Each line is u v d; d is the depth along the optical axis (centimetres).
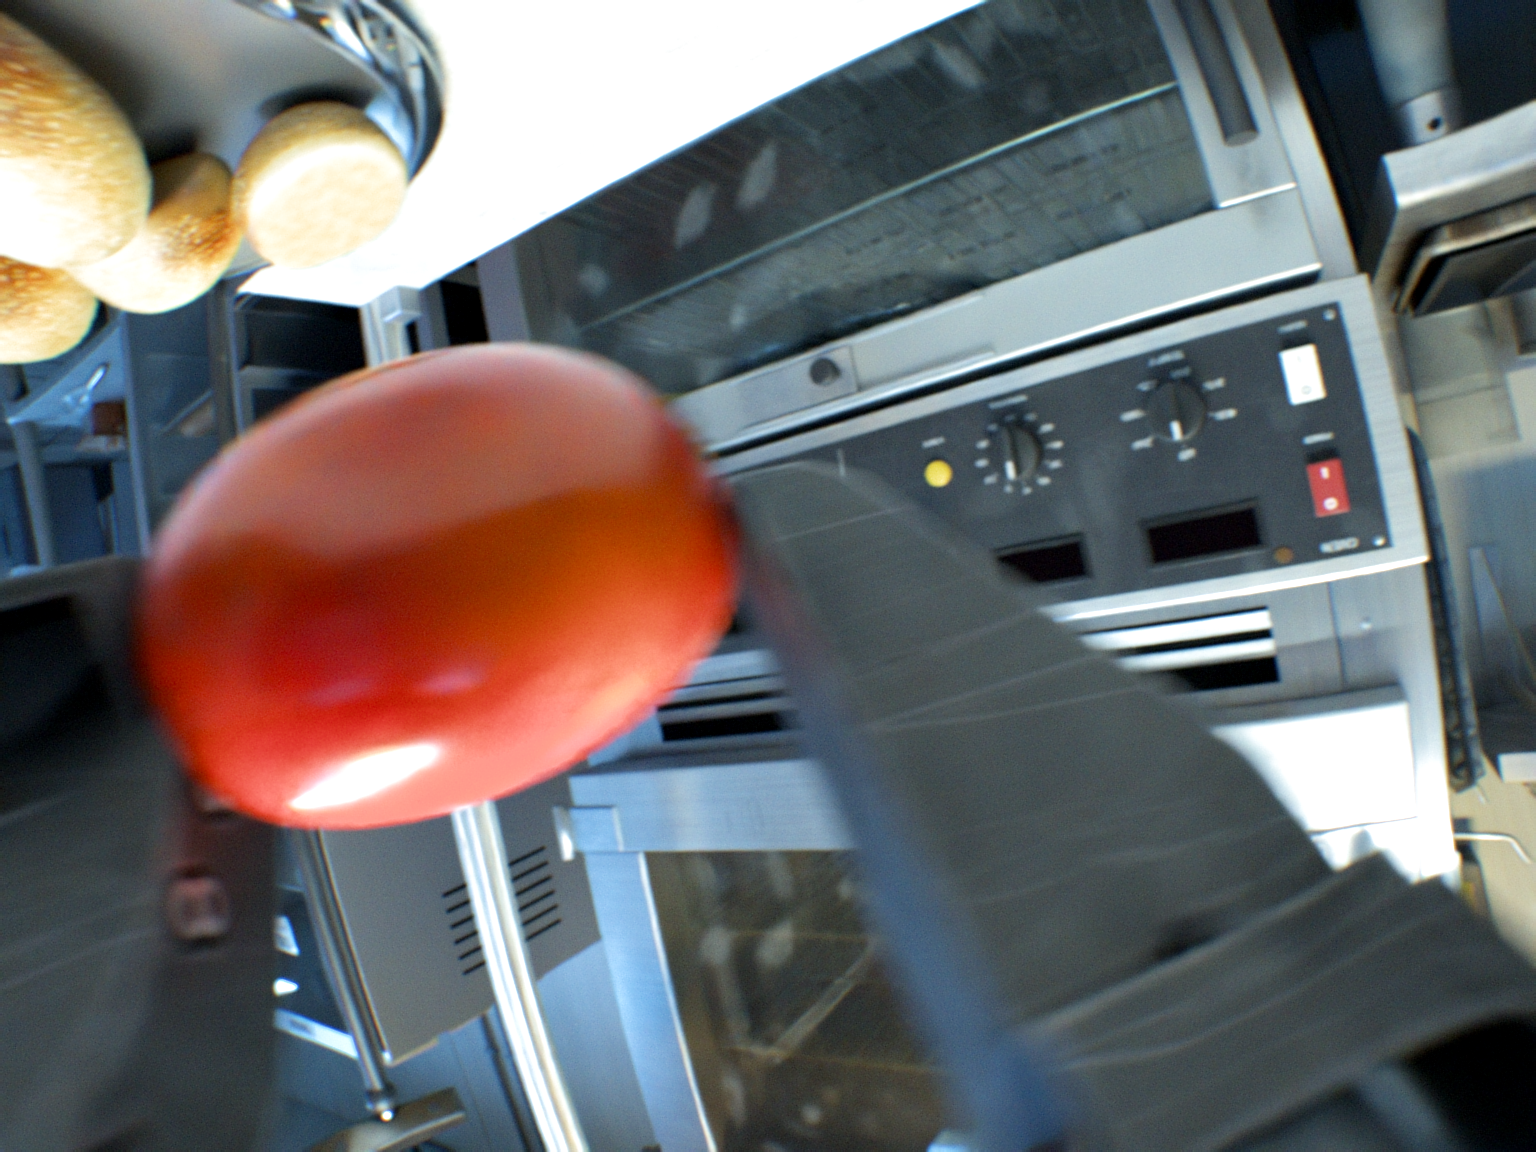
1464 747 65.2
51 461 319.2
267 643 6.8
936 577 9.4
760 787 81.6
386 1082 62.9
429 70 44.8
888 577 9.4
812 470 10.9
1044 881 6.8
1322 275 60.5
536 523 8.1
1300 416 57.9
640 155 66.1
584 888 177.1
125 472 343.2
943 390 76.1
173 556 7.1
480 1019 225.1
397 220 67.0
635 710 9.5
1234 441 60.2
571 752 9.1
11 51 35.0
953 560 9.6
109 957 6.2
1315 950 5.5
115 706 8.1
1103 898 6.7
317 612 7.0
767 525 10.1
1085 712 8.0
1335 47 112.7
